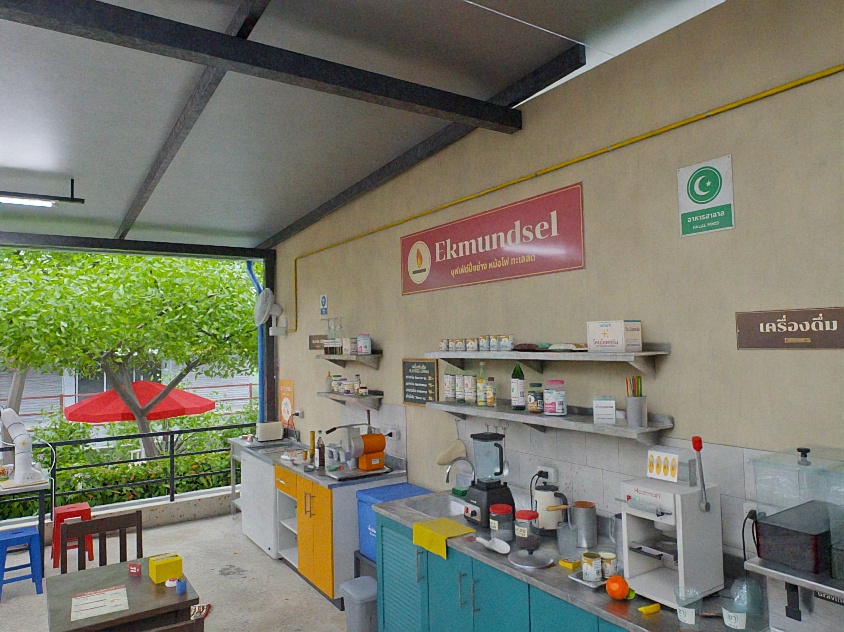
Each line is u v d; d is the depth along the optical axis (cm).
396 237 458.3
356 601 354.0
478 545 279.9
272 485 504.8
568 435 309.5
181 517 626.5
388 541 342.1
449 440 398.4
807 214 214.9
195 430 642.6
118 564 302.3
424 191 425.8
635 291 276.1
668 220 261.9
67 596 264.6
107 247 590.1
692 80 252.8
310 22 263.8
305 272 611.3
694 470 223.9
